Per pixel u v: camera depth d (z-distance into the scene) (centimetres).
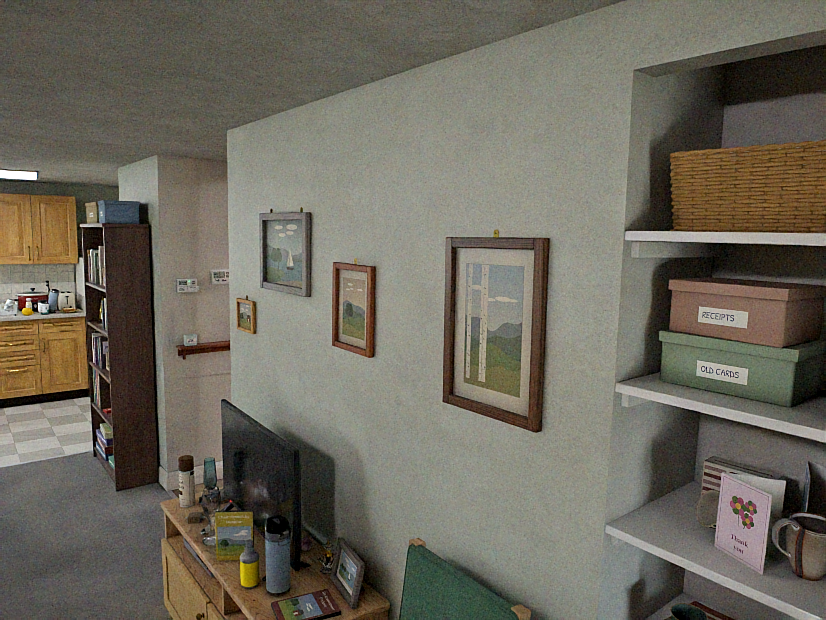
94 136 305.3
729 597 149.3
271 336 257.8
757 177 107.4
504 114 145.4
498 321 150.4
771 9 97.4
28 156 392.7
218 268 409.2
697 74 133.8
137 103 224.4
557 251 135.6
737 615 147.9
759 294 110.6
